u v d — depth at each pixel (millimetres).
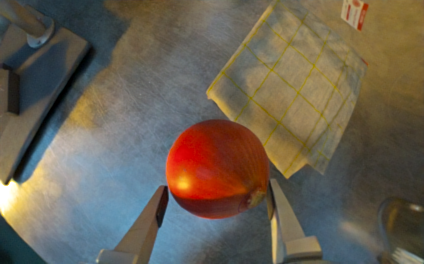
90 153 355
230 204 141
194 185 148
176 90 345
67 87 393
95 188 340
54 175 361
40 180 366
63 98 390
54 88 375
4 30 481
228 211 144
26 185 371
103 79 379
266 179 143
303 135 268
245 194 137
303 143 264
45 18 412
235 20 348
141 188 324
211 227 286
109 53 387
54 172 363
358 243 217
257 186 137
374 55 266
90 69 389
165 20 377
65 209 343
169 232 298
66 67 379
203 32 356
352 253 217
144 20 386
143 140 340
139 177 328
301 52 295
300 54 295
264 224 267
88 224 328
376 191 225
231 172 142
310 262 73
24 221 355
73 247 323
